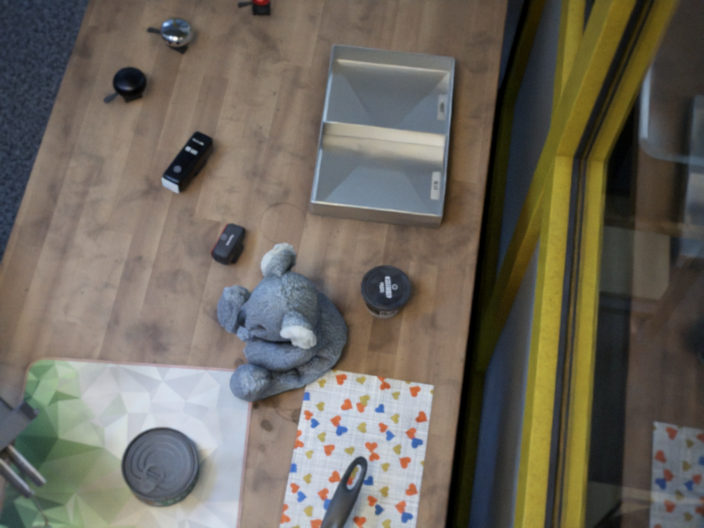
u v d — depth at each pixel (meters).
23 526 1.523
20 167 2.709
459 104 1.867
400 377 1.644
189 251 1.724
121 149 1.802
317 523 1.541
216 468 1.569
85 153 1.796
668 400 2.502
